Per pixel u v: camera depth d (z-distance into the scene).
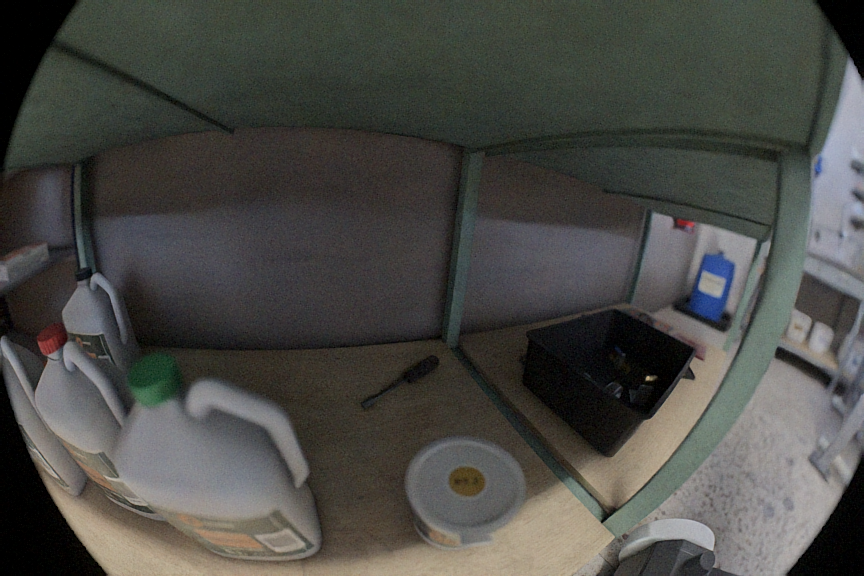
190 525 0.069
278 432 0.154
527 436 0.439
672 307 1.830
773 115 0.056
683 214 0.767
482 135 0.421
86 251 0.203
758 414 0.440
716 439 0.125
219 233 0.462
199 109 0.202
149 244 0.364
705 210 0.487
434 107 0.300
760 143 0.091
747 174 0.166
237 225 0.480
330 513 0.229
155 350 0.377
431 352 0.685
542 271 0.917
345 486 0.281
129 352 0.245
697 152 0.199
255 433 0.153
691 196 0.428
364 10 0.102
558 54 0.133
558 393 0.470
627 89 0.147
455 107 0.292
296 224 0.545
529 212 0.813
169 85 0.112
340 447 0.351
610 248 1.084
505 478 0.227
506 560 0.186
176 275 0.425
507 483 0.220
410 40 0.142
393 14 0.109
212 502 0.082
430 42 0.144
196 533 0.072
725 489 0.245
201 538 0.075
